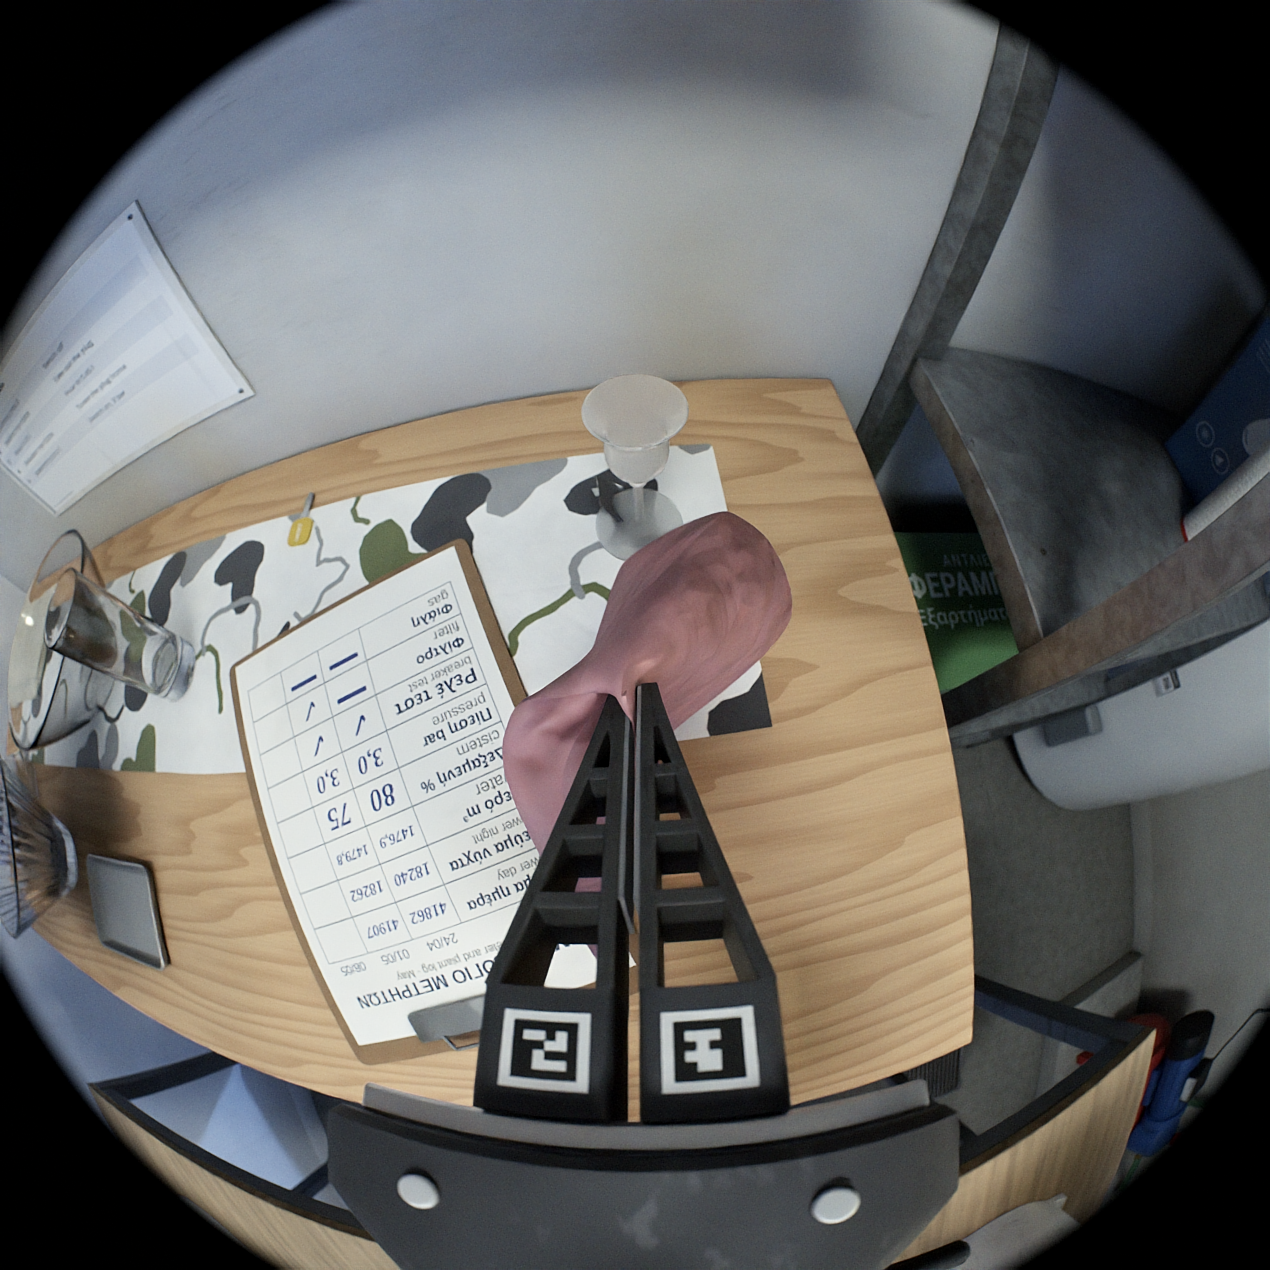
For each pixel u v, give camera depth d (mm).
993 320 327
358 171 174
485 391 394
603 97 165
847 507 367
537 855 288
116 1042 308
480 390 392
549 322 337
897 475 574
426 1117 51
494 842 290
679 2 95
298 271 228
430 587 341
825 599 343
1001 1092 809
